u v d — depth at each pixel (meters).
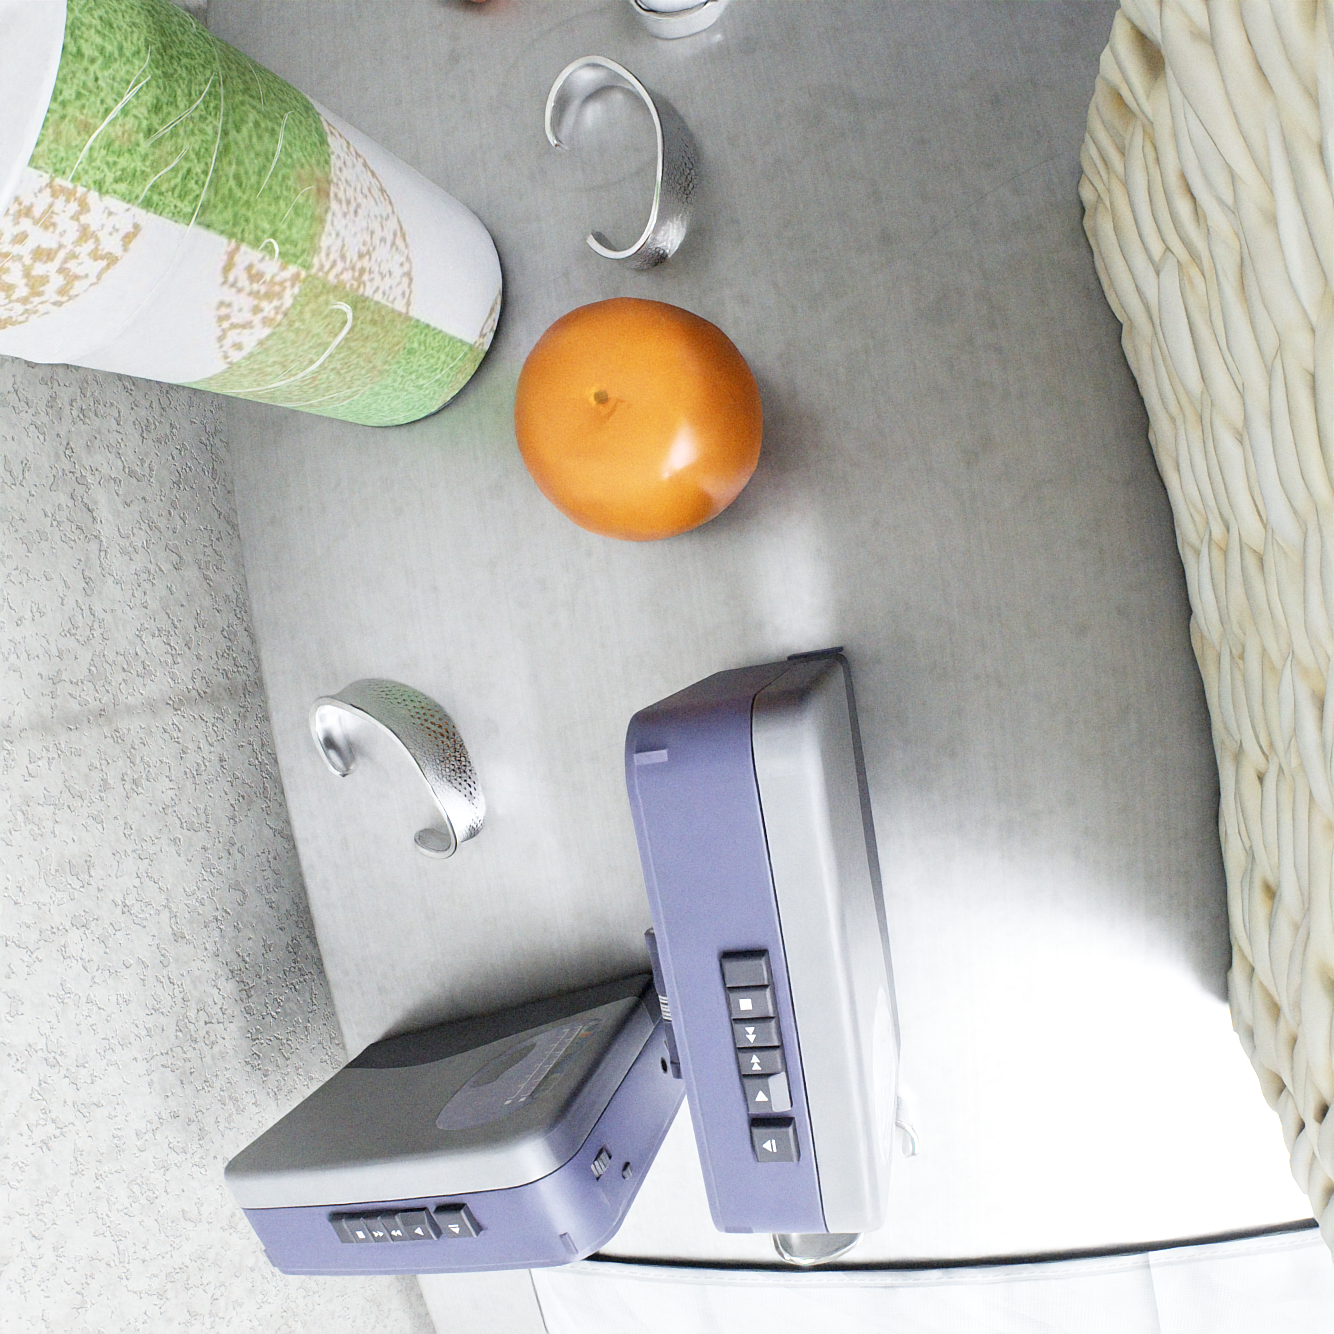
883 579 0.223
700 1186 0.262
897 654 0.225
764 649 0.235
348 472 0.265
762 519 0.230
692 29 0.213
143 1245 0.217
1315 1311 0.202
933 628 0.221
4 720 0.210
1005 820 0.221
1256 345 0.117
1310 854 0.129
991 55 0.194
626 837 0.253
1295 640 0.126
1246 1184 0.210
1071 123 0.191
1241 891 0.181
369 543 0.266
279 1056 0.295
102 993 0.228
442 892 0.274
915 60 0.200
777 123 0.214
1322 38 0.070
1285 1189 0.206
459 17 0.235
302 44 0.252
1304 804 0.135
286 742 0.285
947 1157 0.237
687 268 0.227
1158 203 0.138
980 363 0.208
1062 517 0.208
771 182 0.217
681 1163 0.263
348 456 0.265
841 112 0.208
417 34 0.240
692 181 0.218
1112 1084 0.220
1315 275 0.091
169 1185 0.234
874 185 0.209
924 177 0.205
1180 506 0.180
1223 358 0.132
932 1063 0.235
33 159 0.099
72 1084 0.210
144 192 0.120
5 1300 0.170
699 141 0.221
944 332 0.210
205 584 0.294
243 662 0.309
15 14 0.096
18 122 0.097
